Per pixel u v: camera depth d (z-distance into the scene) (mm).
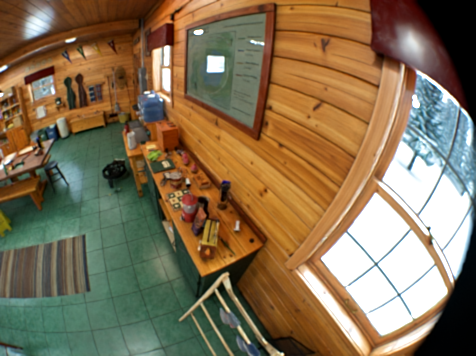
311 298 669
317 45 412
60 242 1745
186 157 1664
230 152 1164
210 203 1297
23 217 1930
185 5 1075
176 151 1848
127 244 1884
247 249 985
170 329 1162
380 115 293
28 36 1186
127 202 2428
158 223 2164
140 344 1006
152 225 2134
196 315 1288
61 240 1772
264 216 980
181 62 1481
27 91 3122
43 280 1275
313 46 429
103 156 3431
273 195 877
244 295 1418
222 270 995
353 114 396
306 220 692
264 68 669
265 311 1113
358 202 506
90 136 4284
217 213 1222
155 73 2435
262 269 1087
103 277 1509
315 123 554
